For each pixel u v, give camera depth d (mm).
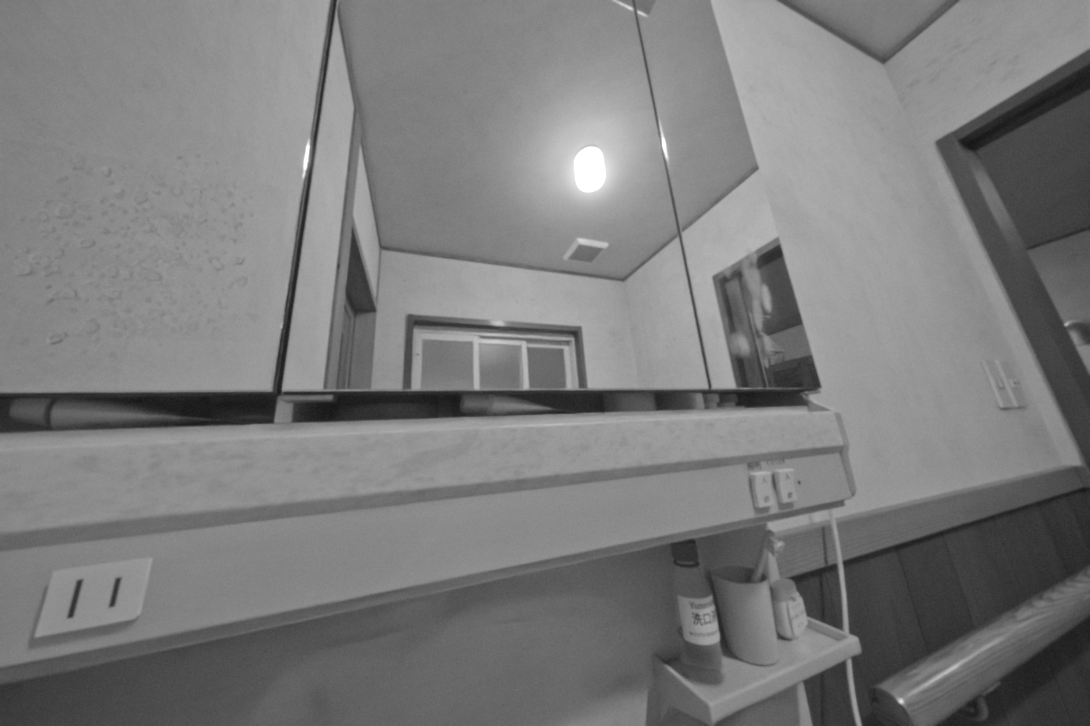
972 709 445
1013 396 864
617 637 335
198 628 162
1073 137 1678
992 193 1048
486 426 231
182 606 161
